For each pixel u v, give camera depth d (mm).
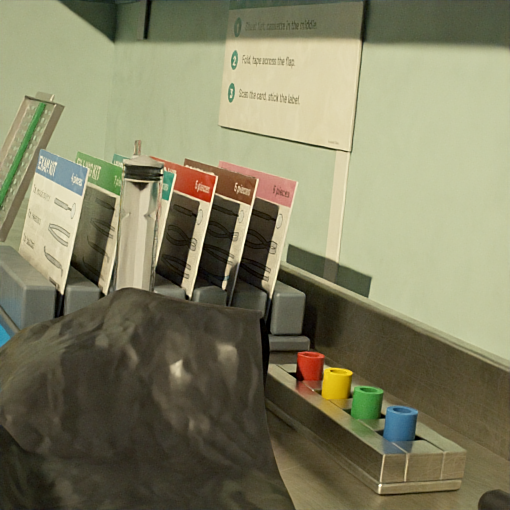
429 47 822
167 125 1367
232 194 800
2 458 444
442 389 652
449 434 623
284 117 1043
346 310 766
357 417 572
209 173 846
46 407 543
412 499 514
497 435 600
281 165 1057
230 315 605
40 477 485
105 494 472
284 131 1042
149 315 605
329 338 787
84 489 475
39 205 826
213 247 815
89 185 819
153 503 470
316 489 517
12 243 1138
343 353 767
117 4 1593
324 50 971
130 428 550
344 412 575
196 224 772
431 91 818
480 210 757
